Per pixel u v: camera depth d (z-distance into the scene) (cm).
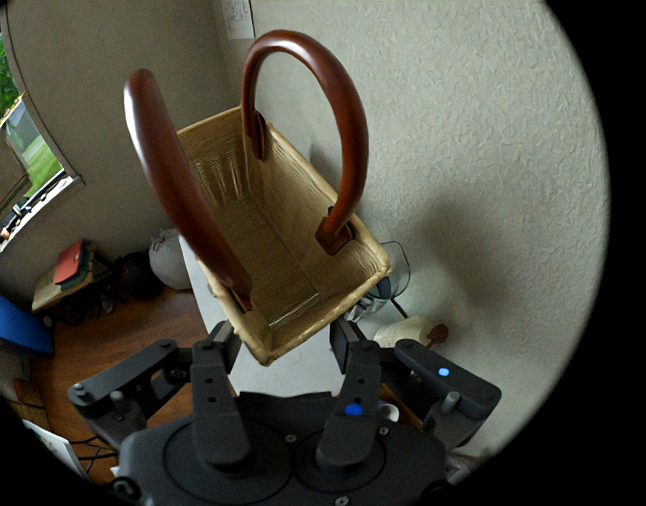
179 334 103.8
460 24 8.9
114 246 119.0
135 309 114.4
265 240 31.1
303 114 47.9
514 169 10.9
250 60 10.1
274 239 31.3
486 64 9.1
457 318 23.7
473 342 19.3
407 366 5.5
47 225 75.1
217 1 54.0
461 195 19.4
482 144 14.1
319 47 6.1
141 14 48.3
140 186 105.0
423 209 27.0
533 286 8.7
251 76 11.6
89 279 84.6
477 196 17.0
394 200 32.7
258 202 34.1
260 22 41.0
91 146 73.4
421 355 5.1
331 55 6.1
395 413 19.0
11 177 39.8
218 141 21.7
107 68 56.2
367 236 11.6
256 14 40.1
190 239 5.1
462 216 20.1
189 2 55.1
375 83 24.9
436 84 16.3
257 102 71.6
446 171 20.6
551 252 6.4
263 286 27.6
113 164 87.0
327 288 23.6
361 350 6.6
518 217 11.4
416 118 21.7
